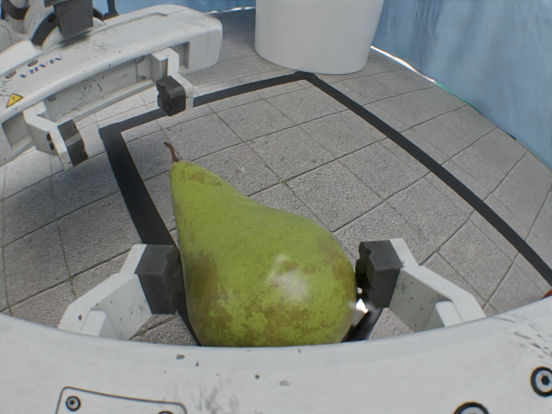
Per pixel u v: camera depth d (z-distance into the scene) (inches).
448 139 19.93
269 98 20.38
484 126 22.54
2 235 10.62
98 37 6.73
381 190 15.51
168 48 7.11
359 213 14.29
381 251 3.85
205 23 7.71
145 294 3.52
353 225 13.77
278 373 2.01
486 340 2.11
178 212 4.65
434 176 16.86
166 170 14.81
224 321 3.39
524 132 21.55
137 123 17.24
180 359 2.07
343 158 16.87
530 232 14.74
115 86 6.92
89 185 13.55
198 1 33.64
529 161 20.21
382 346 2.23
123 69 6.76
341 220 13.89
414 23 26.32
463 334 2.23
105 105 6.76
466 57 23.19
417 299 3.42
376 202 14.90
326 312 3.44
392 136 19.01
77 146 4.96
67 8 5.37
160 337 9.42
